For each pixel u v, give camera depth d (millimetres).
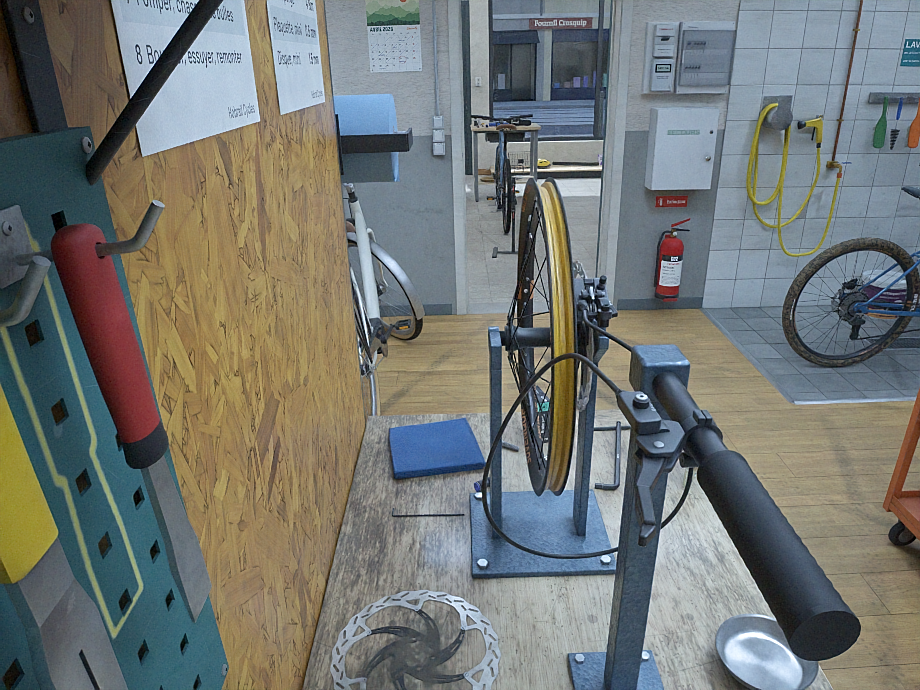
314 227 854
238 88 562
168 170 425
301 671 720
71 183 288
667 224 4003
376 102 1092
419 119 3731
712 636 760
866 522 2250
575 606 812
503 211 6387
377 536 944
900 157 3824
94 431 303
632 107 3710
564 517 957
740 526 343
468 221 6696
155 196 406
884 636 1796
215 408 498
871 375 3289
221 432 508
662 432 430
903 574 2012
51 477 269
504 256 5467
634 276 4145
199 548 323
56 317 275
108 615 307
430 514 983
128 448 270
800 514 2305
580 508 897
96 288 244
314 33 869
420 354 3679
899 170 3857
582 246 5698
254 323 598
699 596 819
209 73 495
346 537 943
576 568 860
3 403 199
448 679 716
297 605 715
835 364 3368
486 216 6890
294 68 759
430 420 1248
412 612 810
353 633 779
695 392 3177
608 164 3931
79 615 234
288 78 731
